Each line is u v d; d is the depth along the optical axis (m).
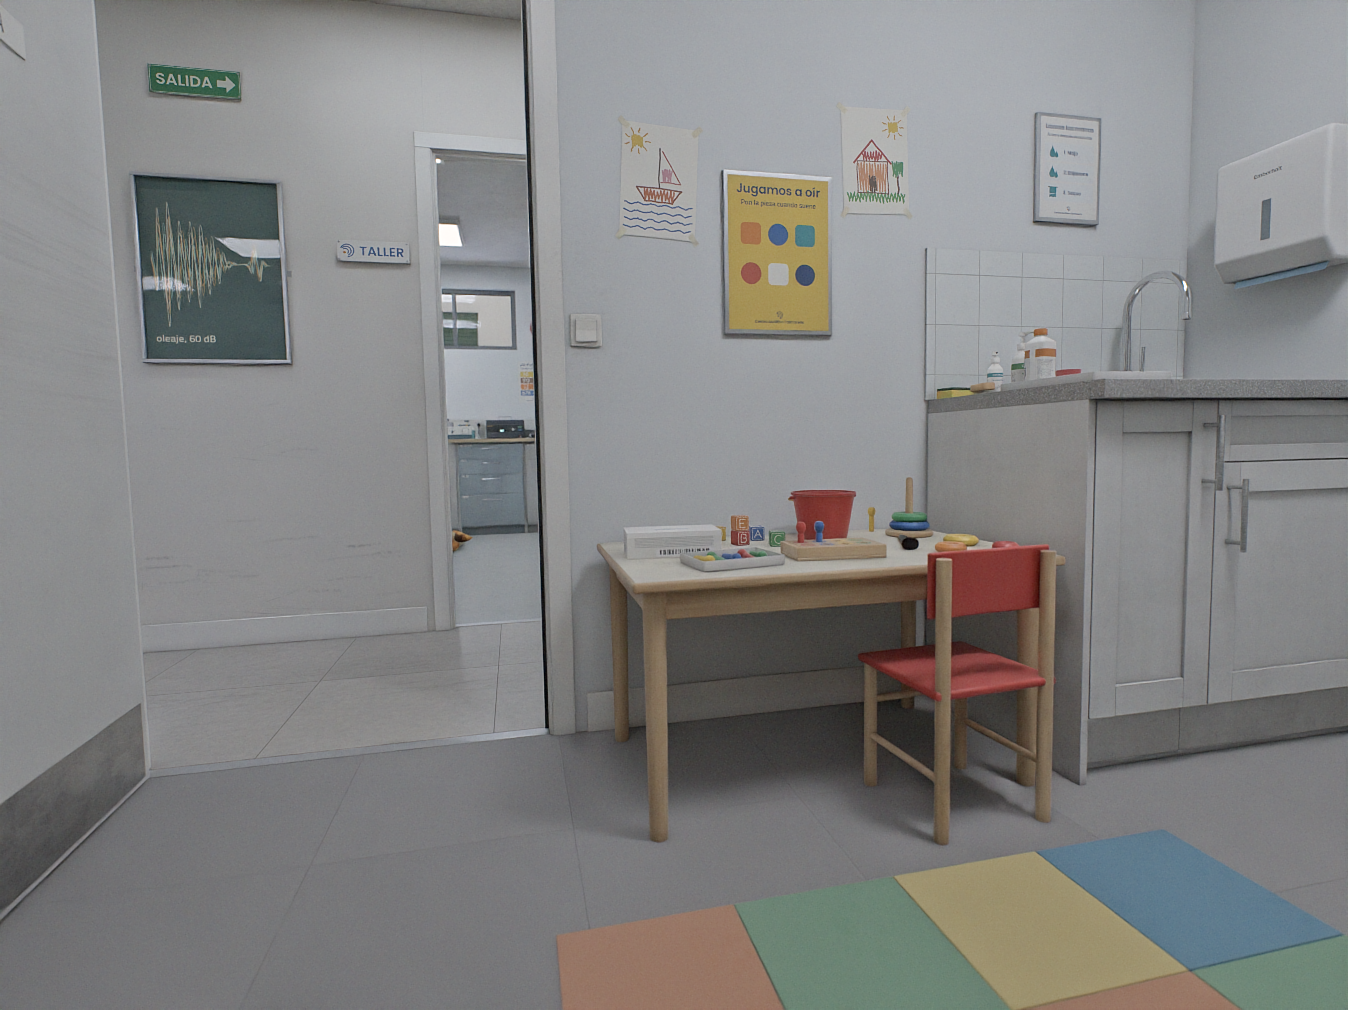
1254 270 1.913
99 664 1.436
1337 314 1.811
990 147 2.023
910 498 1.815
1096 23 2.076
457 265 6.587
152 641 2.695
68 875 1.260
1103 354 2.145
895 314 1.989
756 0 1.838
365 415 2.827
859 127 1.925
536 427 1.821
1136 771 1.575
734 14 1.827
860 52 1.913
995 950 1.022
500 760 1.694
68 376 1.366
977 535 1.820
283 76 2.681
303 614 2.823
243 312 2.692
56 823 1.277
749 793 1.509
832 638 2.011
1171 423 1.506
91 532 1.425
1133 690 1.530
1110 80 2.100
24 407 1.233
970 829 1.352
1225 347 2.097
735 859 1.269
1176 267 2.186
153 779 1.630
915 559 1.449
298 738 1.849
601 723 1.859
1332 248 1.731
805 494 1.740
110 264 1.536
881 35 1.924
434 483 2.893
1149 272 2.164
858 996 0.942
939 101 1.977
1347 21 1.767
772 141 1.873
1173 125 2.162
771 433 1.927
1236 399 1.584
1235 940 1.033
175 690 2.250
